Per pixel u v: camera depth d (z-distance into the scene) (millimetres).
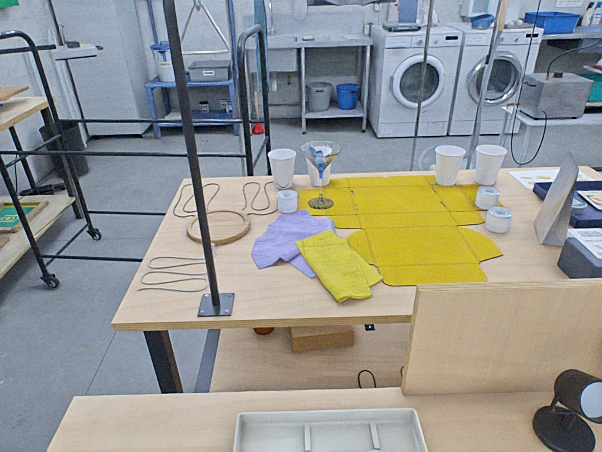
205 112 4735
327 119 4834
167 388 1015
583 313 598
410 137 4233
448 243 1057
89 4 3776
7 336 2012
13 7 3306
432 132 4178
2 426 1601
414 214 1187
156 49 4099
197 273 986
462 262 987
